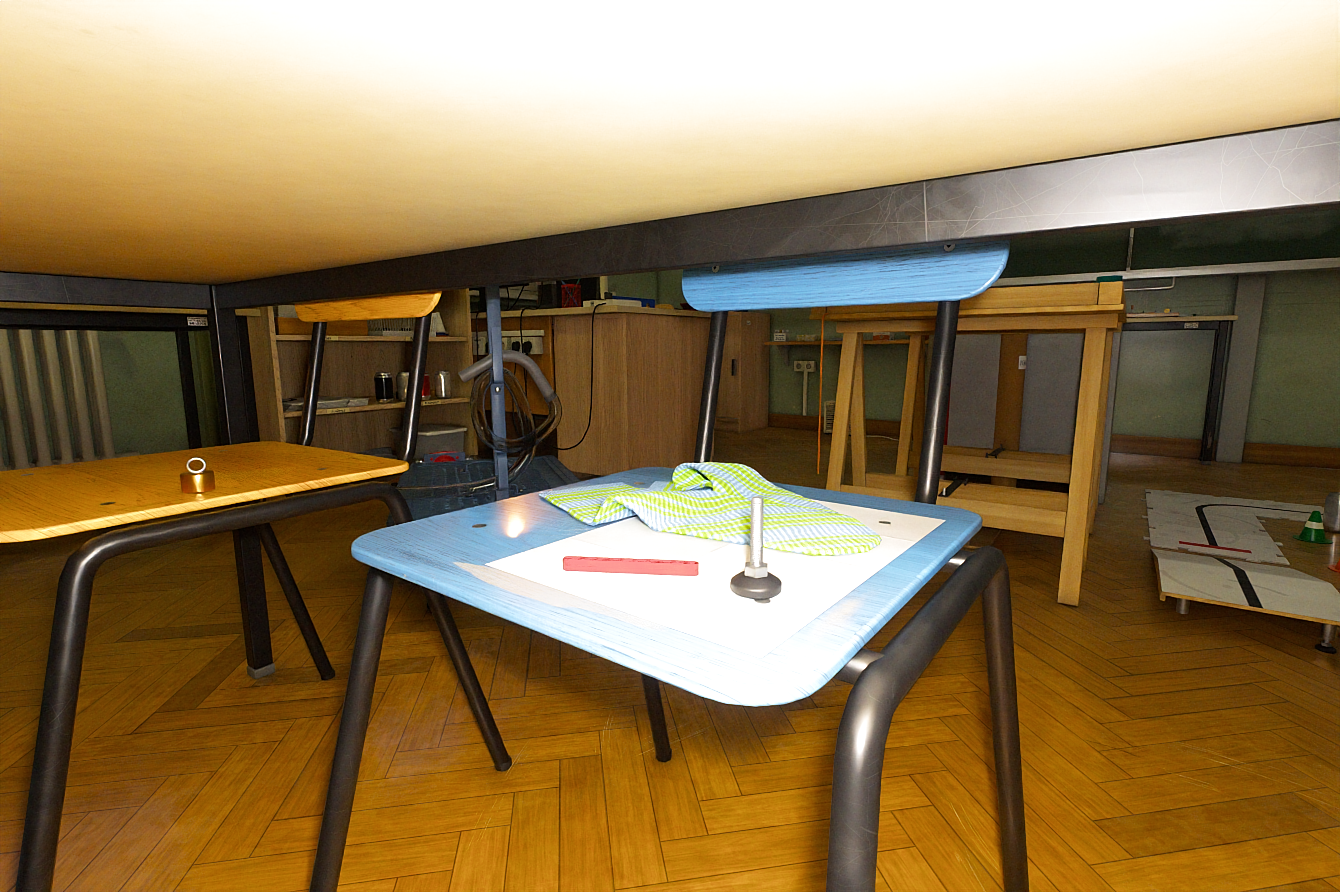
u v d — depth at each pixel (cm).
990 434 259.2
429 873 72.8
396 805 83.7
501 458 148.9
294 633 134.4
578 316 263.6
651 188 43.1
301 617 109.9
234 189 42.8
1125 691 110.0
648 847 76.4
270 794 85.9
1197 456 330.9
